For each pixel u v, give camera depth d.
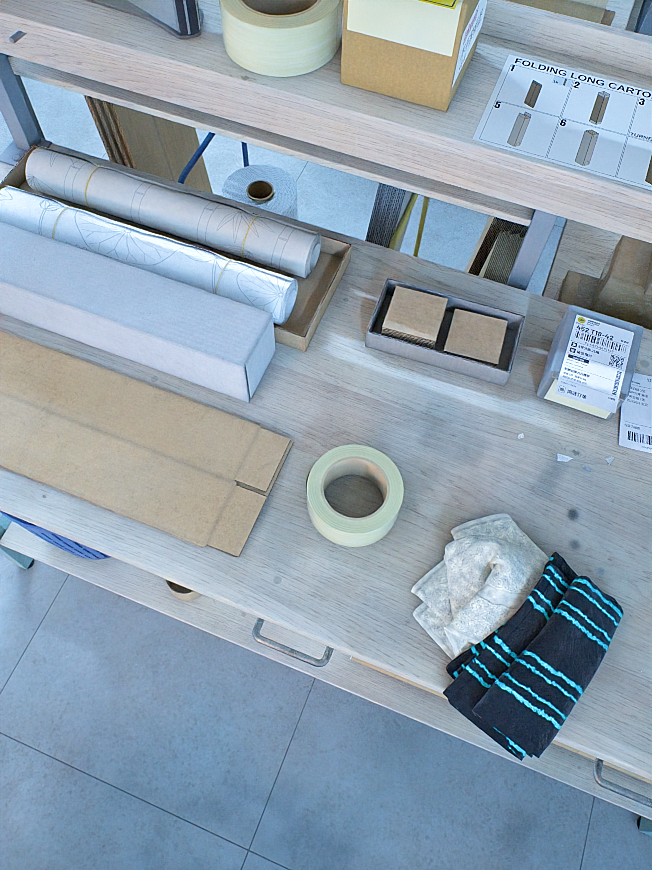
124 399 0.936
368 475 0.887
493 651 0.758
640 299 1.069
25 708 1.463
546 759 1.250
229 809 1.384
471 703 0.760
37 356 0.965
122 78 0.946
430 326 0.958
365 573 0.839
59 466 0.890
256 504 0.870
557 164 0.624
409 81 0.640
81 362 0.962
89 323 0.924
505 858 1.352
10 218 1.017
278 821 1.375
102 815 1.376
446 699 1.294
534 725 0.733
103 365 0.969
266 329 0.896
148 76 0.925
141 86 0.945
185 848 1.352
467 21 0.589
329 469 0.848
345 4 0.602
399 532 0.864
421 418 0.937
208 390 0.953
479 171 0.853
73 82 1.072
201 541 0.847
